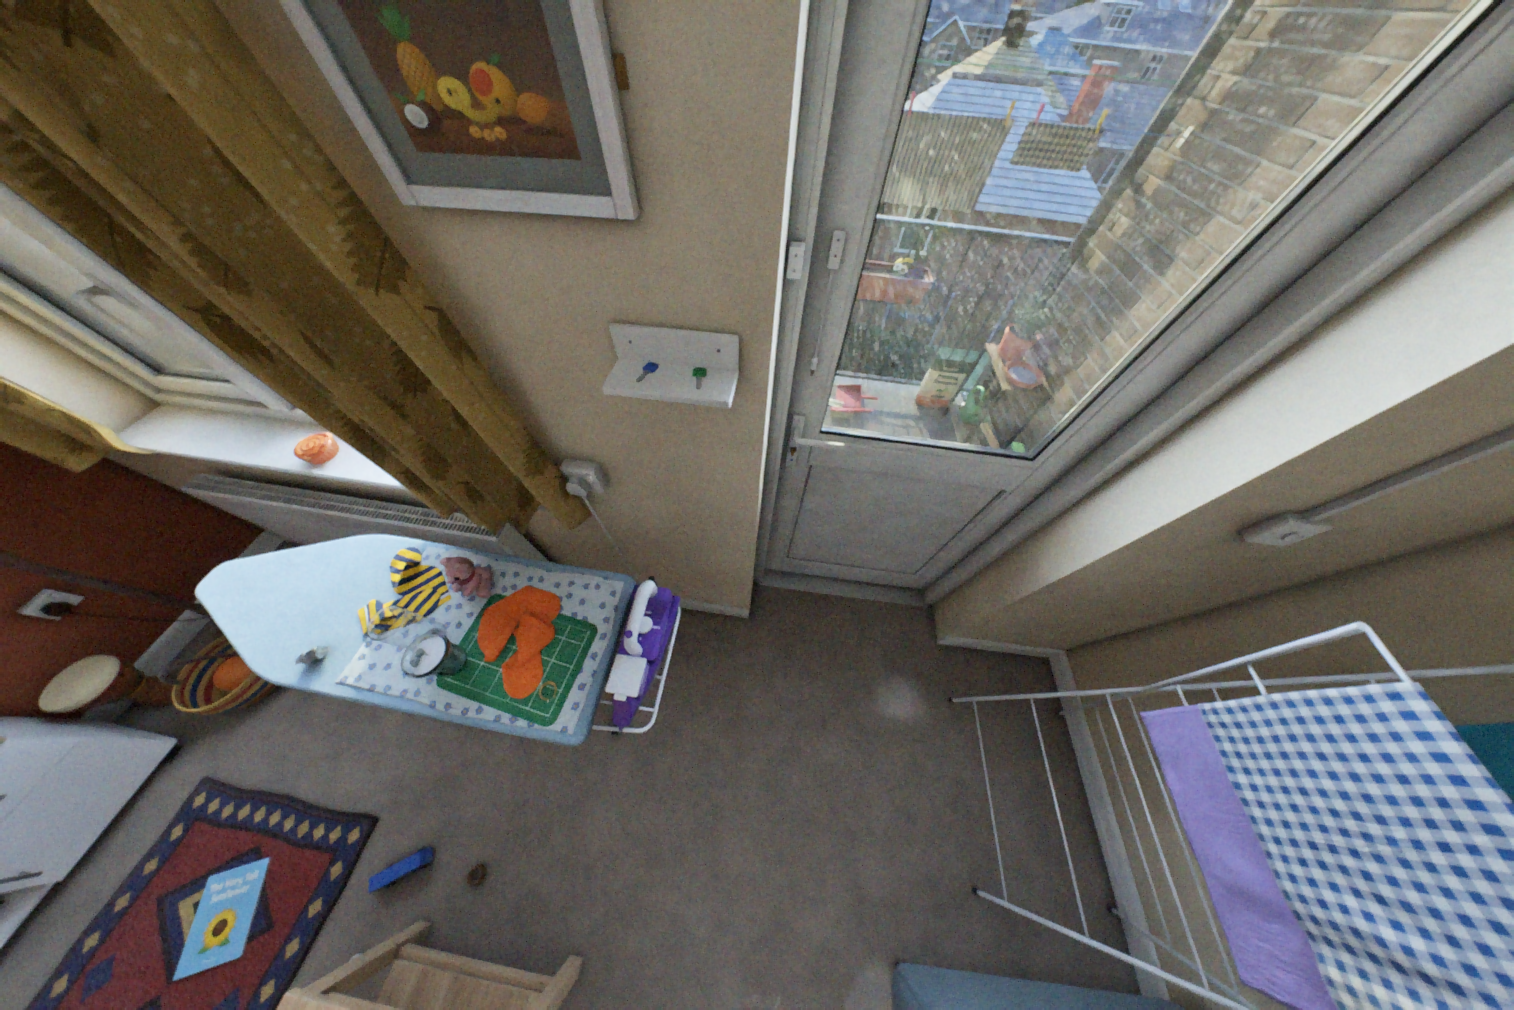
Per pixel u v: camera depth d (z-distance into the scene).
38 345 0.970
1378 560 0.772
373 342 0.555
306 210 0.369
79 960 1.028
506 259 0.495
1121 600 1.110
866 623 1.747
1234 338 0.648
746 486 0.871
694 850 1.262
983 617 1.382
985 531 1.322
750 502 0.926
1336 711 0.516
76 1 0.282
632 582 0.935
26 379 0.960
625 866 1.230
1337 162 0.468
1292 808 0.546
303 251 0.452
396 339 0.490
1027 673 1.634
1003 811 1.348
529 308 0.554
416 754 1.381
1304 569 0.840
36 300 0.905
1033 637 1.506
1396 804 0.454
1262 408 0.627
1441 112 0.409
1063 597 1.145
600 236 0.456
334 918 1.120
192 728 1.386
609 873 1.218
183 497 1.513
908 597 1.822
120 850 1.177
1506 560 0.630
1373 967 0.451
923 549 1.529
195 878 1.147
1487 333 0.415
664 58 0.321
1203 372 0.695
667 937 1.136
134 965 1.033
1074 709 1.390
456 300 0.558
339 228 0.395
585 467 0.861
